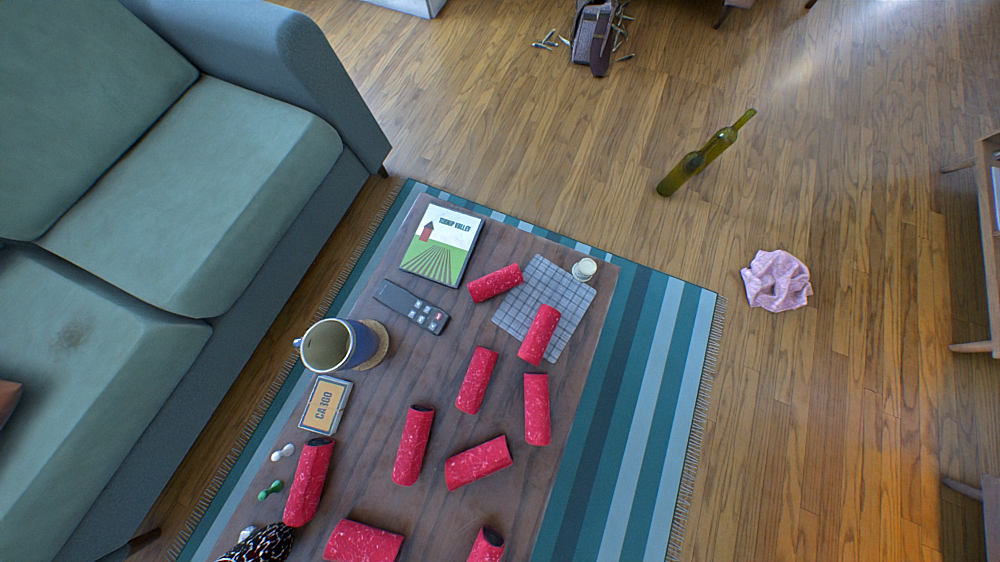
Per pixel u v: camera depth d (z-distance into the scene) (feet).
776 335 3.084
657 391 2.922
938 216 3.472
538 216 3.599
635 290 3.255
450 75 4.390
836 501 2.618
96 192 2.219
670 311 3.172
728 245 3.419
